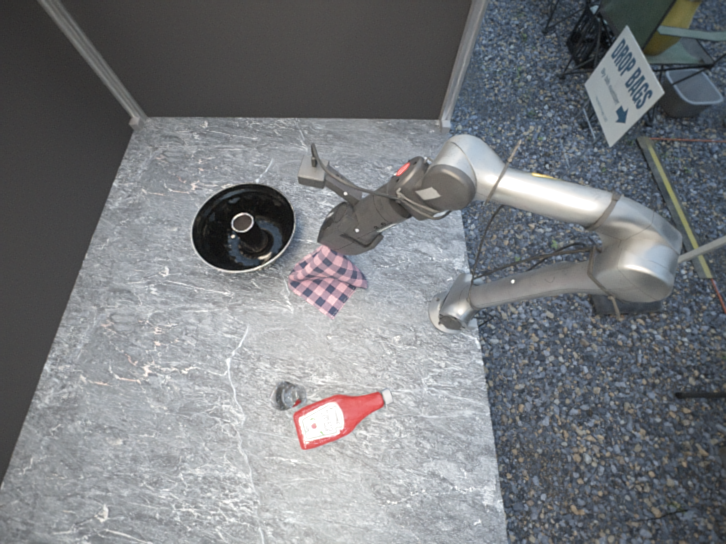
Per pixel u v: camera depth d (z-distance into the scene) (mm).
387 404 678
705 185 1965
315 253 815
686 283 1693
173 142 954
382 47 799
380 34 770
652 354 1537
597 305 1591
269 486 614
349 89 910
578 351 1538
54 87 710
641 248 313
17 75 630
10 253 622
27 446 630
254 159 934
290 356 713
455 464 636
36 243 674
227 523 589
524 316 1600
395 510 604
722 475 1334
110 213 851
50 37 698
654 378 1497
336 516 598
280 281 784
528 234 1797
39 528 578
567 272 395
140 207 860
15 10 623
